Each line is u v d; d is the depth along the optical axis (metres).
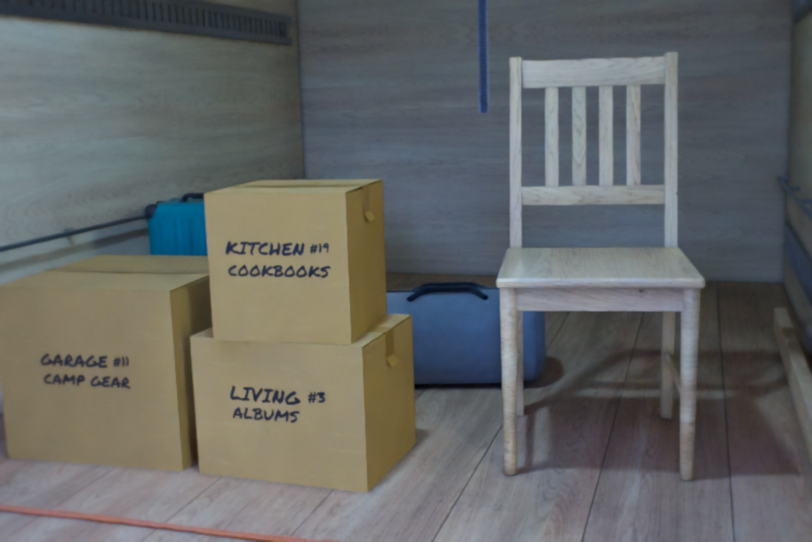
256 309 2.085
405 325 2.271
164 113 3.470
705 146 4.166
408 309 2.754
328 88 4.598
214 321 2.111
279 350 2.090
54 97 2.879
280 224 2.038
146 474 2.216
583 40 4.230
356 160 4.623
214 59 3.815
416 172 4.550
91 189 3.065
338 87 4.583
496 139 4.415
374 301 2.236
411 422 2.334
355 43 4.522
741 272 4.216
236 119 4.008
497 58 4.349
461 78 4.411
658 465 2.184
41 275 2.402
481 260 4.537
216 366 2.150
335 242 2.019
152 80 3.389
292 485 2.130
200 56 3.708
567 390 2.753
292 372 2.089
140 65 3.315
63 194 2.930
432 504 2.010
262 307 2.081
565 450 2.292
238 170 4.036
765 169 4.114
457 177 4.498
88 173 3.048
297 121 4.612
